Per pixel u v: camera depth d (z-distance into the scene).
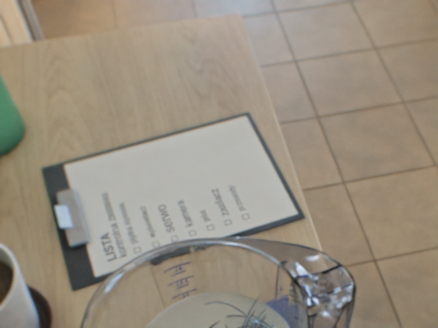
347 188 1.992
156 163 0.869
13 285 0.623
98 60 0.999
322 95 2.238
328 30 2.449
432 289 1.780
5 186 0.850
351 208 1.946
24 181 0.855
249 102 0.944
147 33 1.038
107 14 2.507
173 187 0.844
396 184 2.002
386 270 1.816
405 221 1.917
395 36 2.429
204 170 0.862
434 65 2.331
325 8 2.530
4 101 0.840
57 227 0.807
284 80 2.283
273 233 0.805
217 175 0.857
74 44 1.022
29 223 0.814
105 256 0.781
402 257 1.842
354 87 2.262
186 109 0.935
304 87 2.262
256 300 0.564
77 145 0.893
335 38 2.421
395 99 2.226
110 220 0.813
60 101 0.945
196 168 0.864
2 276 0.657
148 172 0.860
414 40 2.415
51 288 0.758
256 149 0.884
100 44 1.022
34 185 0.851
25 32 2.087
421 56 2.361
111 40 1.027
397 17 2.497
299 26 2.464
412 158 2.065
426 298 1.763
